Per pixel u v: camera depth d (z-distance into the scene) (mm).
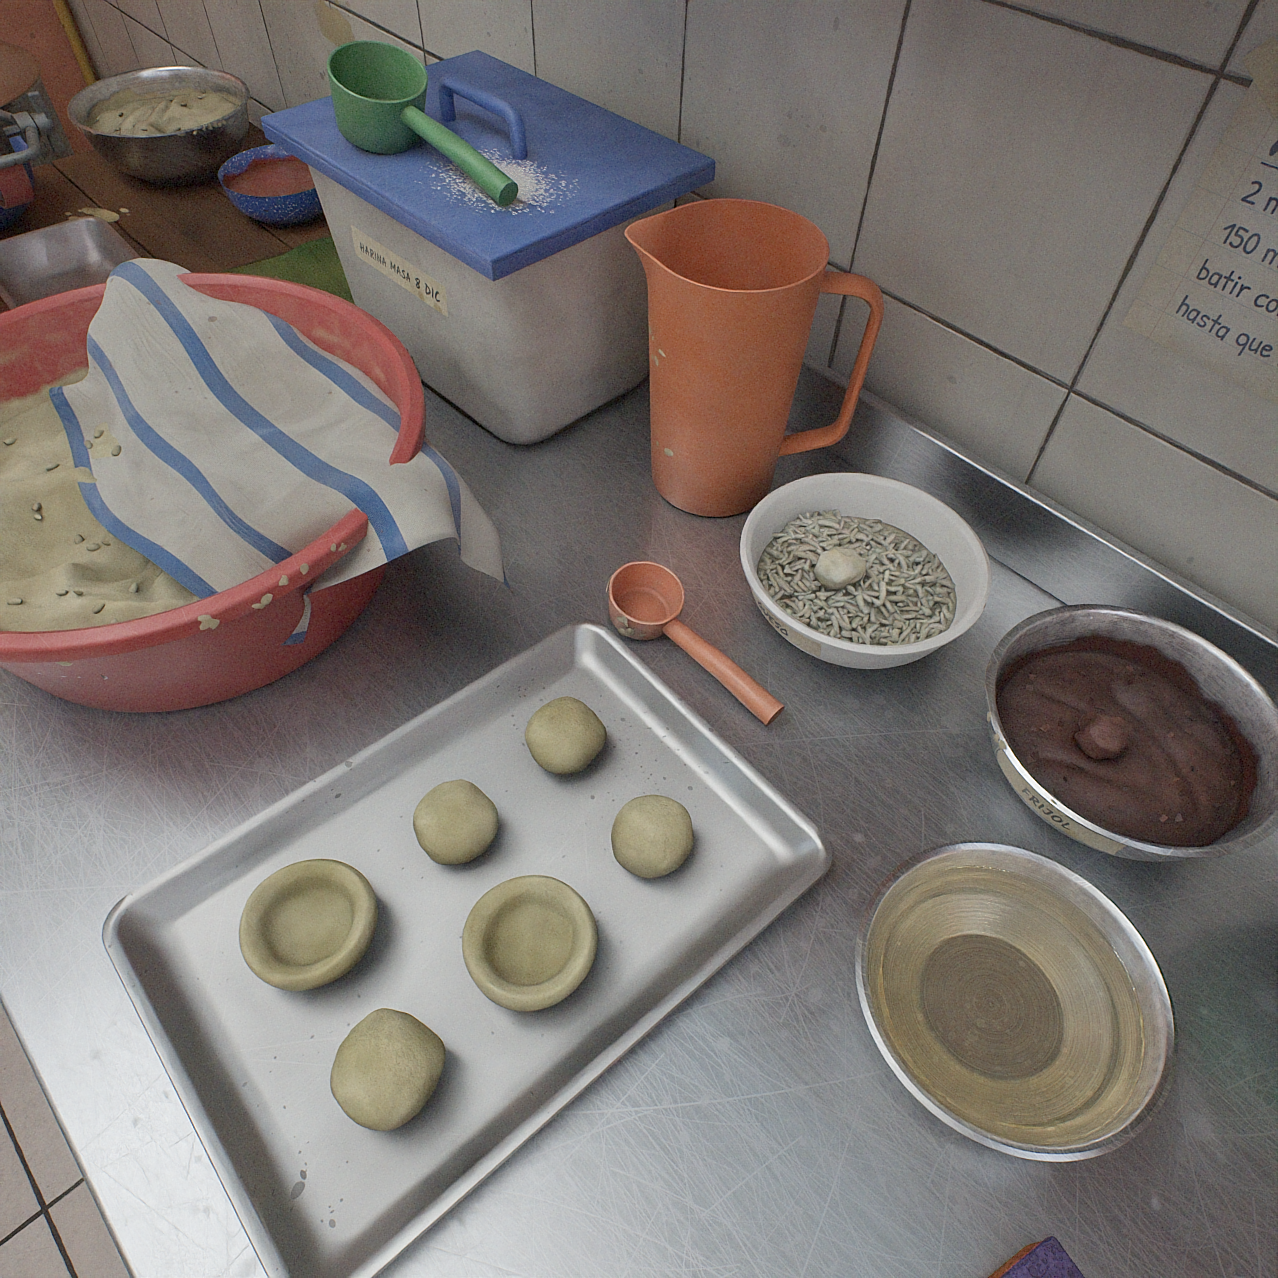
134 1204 443
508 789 588
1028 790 541
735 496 730
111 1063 482
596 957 522
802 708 634
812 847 552
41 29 1774
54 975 510
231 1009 500
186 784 586
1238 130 487
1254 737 571
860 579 646
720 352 617
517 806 581
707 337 610
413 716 623
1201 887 558
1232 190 503
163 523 598
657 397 686
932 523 683
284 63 1248
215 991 505
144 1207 442
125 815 572
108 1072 479
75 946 520
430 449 614
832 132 672
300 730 614
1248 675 577
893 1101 480
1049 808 533
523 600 690
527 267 650
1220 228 517
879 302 624
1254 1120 478
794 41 656
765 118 709
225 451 616
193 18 1390
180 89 1295
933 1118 475
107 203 1213
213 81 1285
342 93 655
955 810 587
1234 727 583
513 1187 451
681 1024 501
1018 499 681
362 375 683
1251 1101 484
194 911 533
